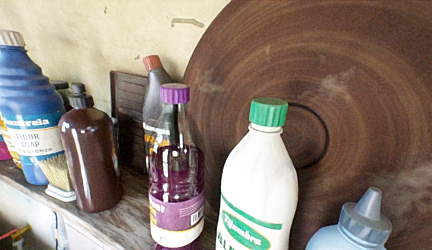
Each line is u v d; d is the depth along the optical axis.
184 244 0.312
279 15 0.264
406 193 0.244
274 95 0.286
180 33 0.406
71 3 0.533
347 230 0.194
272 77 0.282
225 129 0.337
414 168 0.236
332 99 0.254
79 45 0.573
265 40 0.277
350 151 0.258
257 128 0.212
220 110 0.334
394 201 0.250
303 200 0.298
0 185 1.308
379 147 0.244
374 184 0.255
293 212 0.228
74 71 0.624
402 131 0.233
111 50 0.520
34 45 0.674
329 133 0.264
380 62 0.229
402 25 0.218
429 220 0.242
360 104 0.243
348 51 0.239
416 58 0.218
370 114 0.241
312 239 0.224
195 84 0.347
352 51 0.238
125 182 0.505
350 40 0.237
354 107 0.246
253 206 0.225
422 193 0.238
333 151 0.266
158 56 0.418
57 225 1.037
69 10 0.545
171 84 0.264
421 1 0.211
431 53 0.214
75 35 0.567
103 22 0.502
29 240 1.383
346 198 0.272
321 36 0.248
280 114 0.201
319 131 0.268
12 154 0.532
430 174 0.232
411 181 0.240
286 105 0.202
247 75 0.299
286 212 0.219
